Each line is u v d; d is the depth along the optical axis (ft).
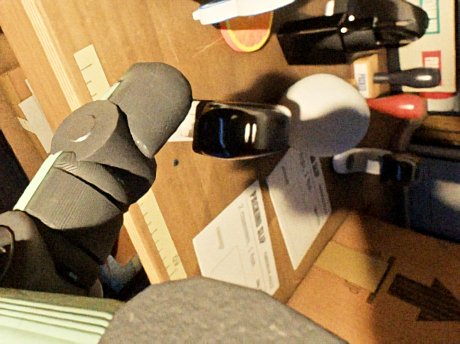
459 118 1.461
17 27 0.860
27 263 0.171
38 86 0.980
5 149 3.551
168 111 0.244
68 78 0.567
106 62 0.592
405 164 0.968
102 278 3.365
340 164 1.097
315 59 0.848
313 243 1.106
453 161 1.298
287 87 0.935
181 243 0.742
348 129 0.726
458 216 1.407
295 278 1.056
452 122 1.465
